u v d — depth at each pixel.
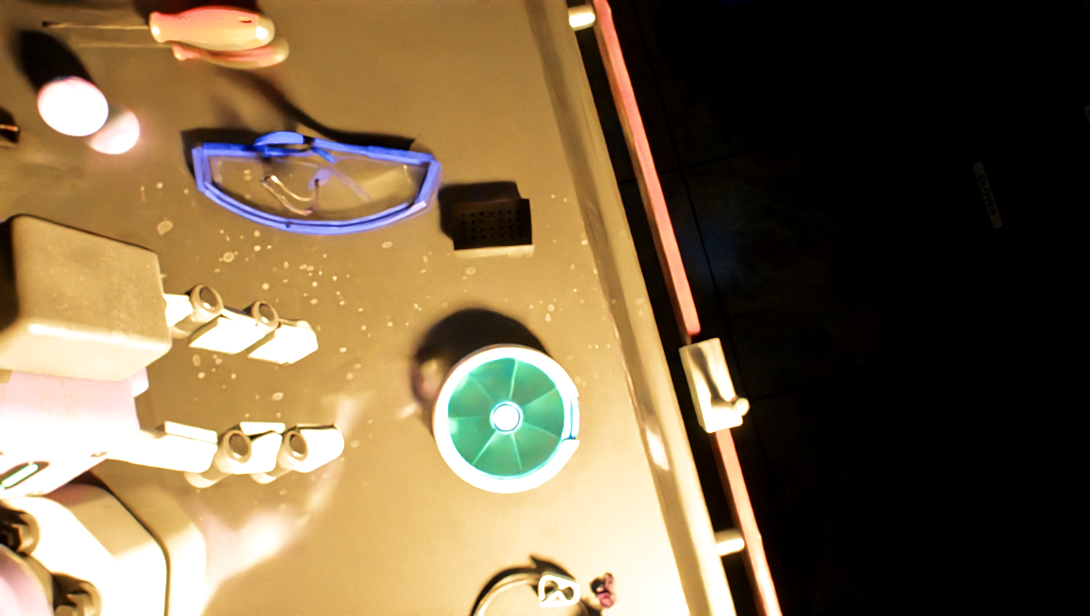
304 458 0.250
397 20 0.480
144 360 0.179
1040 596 1.350
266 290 0.456
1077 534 1.118
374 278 0.458
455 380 0.428
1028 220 1.049
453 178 0.468
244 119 0.470
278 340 0.272
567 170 0.470
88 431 0.174
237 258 0.458
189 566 0.434
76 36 0.473
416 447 0.446
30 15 0.474
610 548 0.441
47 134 0.465
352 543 0.438
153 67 0.472
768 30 1.268
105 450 0.181
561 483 0.445
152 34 0.457
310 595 0.434
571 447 0.427
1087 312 0.984
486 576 0.437
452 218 0.453
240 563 0.435
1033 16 0.947
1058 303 1.032
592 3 0.511
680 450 0.440
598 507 0.444
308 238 0.461
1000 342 1.182
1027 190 1.036
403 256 0.460
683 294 0.482
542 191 0.468
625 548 0.441
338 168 0.467
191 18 0.451
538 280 0.461
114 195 0.461
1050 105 0.956
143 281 0.182
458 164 0.469
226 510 0.439
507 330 0.456
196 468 0.220
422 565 0.437
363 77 0.475
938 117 1.193
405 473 0.444
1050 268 1.030
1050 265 1.029
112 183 0.462
